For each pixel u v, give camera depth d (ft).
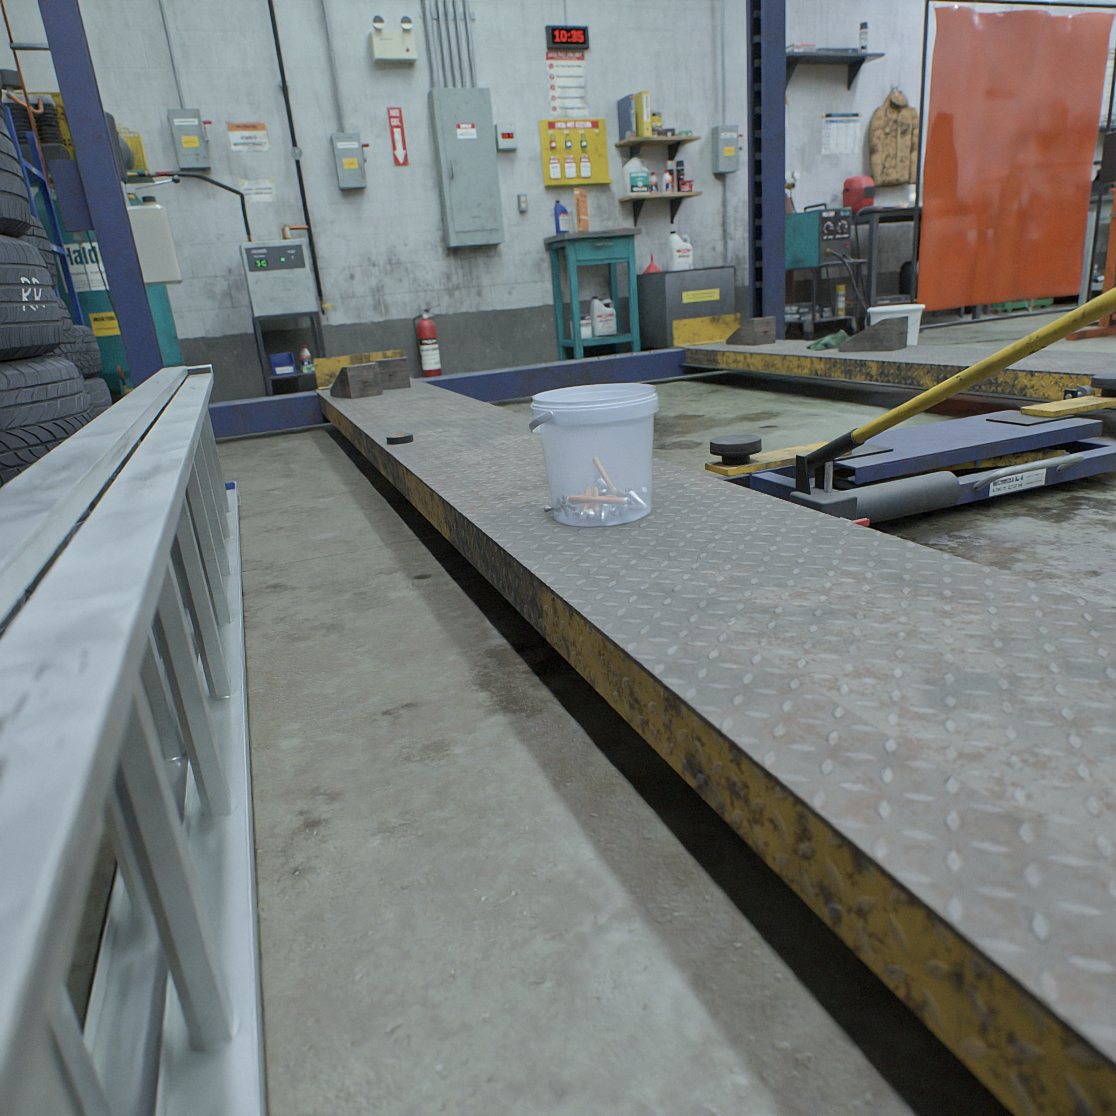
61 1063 1.497
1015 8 22.980
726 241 21.578
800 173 21.922
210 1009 1.905
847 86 21.727
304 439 11.762
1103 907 1.503
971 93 15.295
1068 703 2.181
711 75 20.311
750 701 2.335
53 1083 0.853
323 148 17.624
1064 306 24.146
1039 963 1.398
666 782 2.977
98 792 0.993
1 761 0.988
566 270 20.298
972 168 15.788
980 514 5.700
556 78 18.981
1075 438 6.260
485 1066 1.942
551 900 2.452
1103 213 23.249
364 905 2.500
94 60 15.788
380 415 9.110
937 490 5.146
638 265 20.950
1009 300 16.930
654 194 19.789
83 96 10.337
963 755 1.996
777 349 12.622
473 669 4.019
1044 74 15.902
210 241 17.319
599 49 19.165
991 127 15.722
